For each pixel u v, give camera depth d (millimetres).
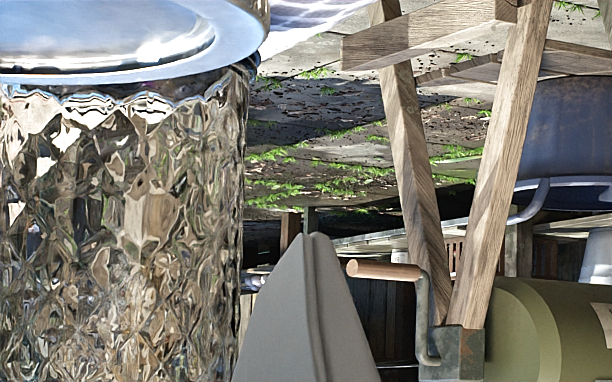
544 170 2291
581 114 2296
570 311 2159
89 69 231
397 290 6132
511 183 2162
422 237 2281
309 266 143
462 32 2166
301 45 3325
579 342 2129
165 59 224
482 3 2127
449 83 2410
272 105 3959
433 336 2210
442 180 5070
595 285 2287
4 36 216
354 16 3076
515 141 2155
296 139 4418
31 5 199
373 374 133
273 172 4997
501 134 2153
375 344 6387
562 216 4795
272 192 5428
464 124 4136
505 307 2197
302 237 146
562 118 2307
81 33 213
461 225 4936
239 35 204
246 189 5375
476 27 2136
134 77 231
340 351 134
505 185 2158
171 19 205
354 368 133
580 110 2299
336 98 3855
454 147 4478
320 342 135
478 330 2173
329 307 138
